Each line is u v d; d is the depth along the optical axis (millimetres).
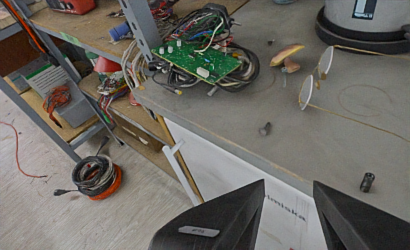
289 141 305
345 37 402
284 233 457
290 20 506
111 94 1123
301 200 332
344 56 394
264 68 415
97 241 1217
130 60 632
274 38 472
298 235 420
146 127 967
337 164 271
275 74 398
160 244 71
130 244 1173
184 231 74
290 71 384
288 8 544
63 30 860
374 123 297
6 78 2323
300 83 372
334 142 291
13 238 1324
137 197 1341
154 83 451
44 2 1143
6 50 1503
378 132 288
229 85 385
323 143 293
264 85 385
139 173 1449
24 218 1398
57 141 1435
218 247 70
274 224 461
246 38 493
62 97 1559
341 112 319
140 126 996
